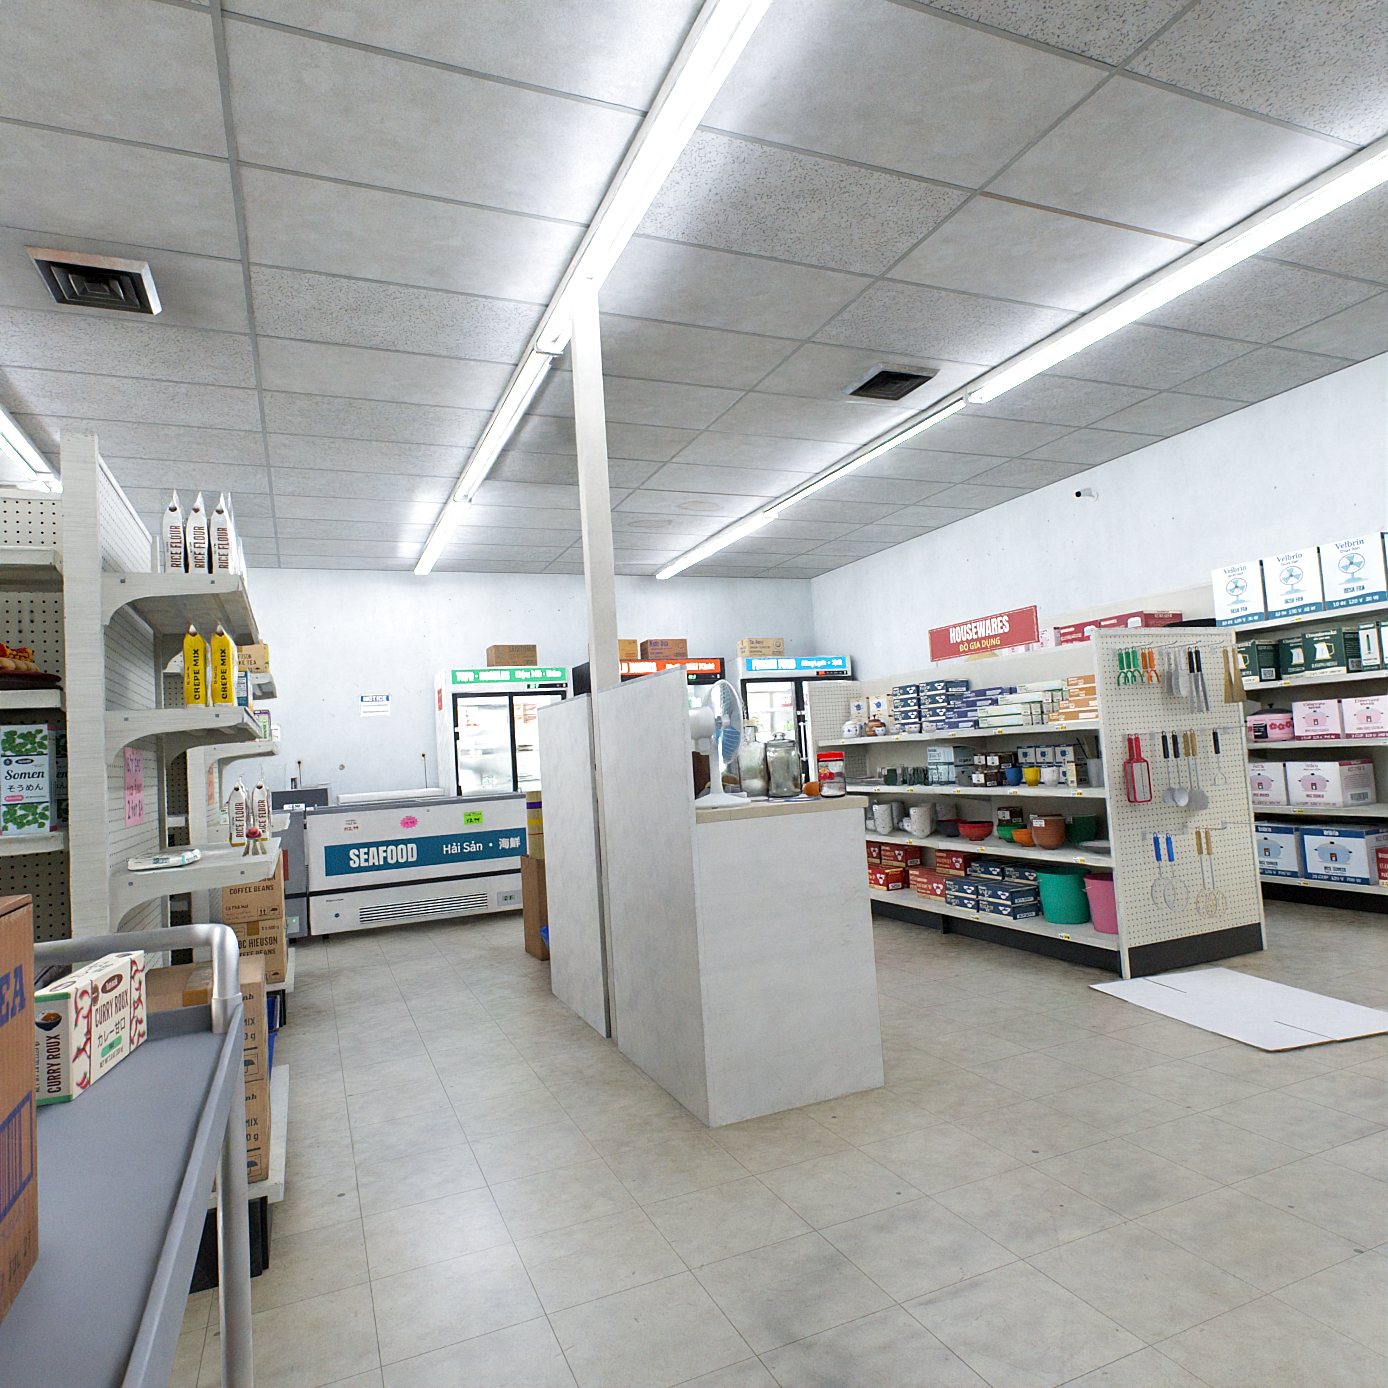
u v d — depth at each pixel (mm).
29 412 4653
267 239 3293
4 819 1941
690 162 3013
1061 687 4524
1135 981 3774
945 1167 2272
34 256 3260
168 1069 722
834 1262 1888
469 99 2667
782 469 6399
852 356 4604
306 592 8478
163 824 2766
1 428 4703
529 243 3420
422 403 4845
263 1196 2009
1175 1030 3173
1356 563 4785
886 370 4719
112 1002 737
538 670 8475
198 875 2008
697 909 2634
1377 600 4700
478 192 3099
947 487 7137
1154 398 5485
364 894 6050
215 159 2855
